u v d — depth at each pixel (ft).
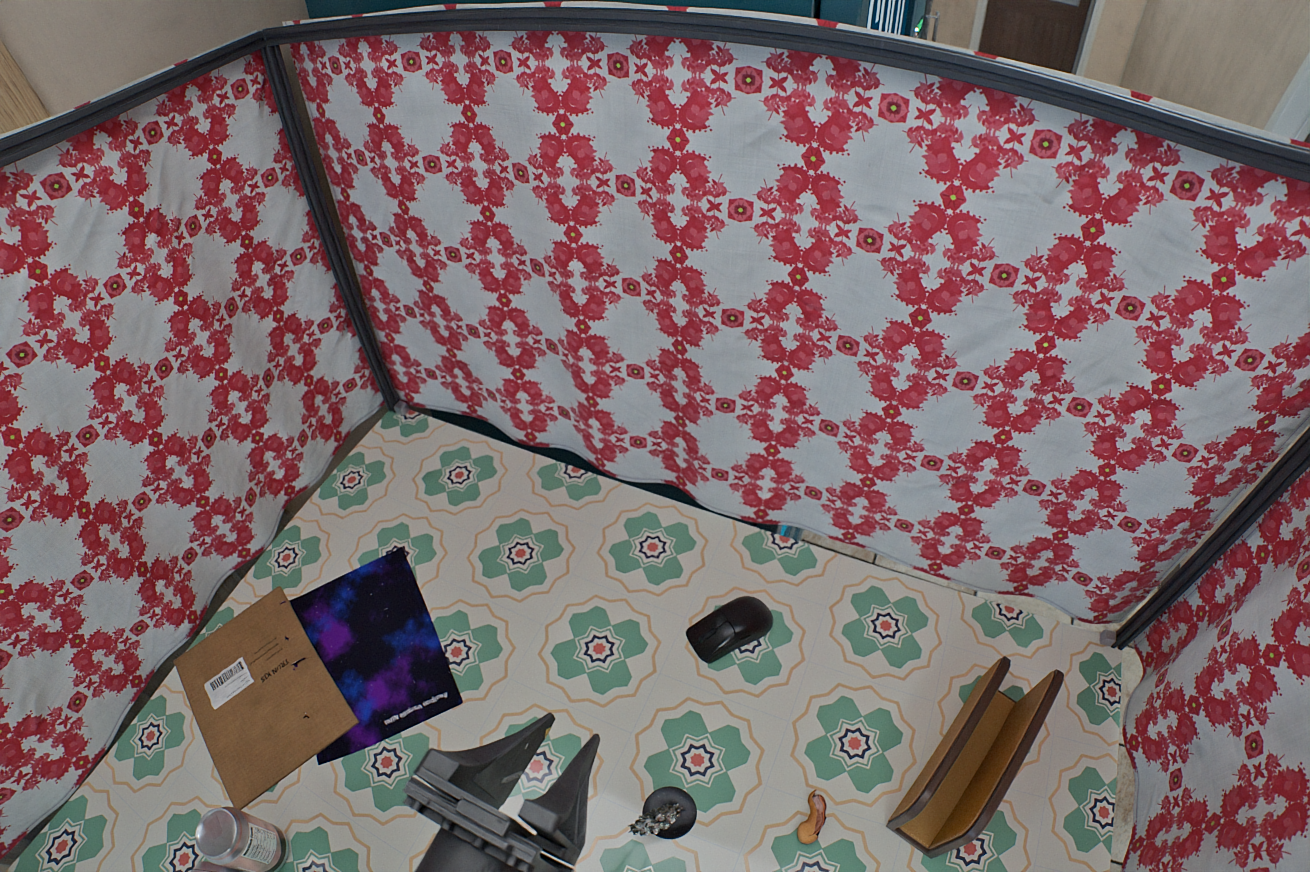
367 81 2.241
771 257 2.197
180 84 1.873
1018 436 2.249
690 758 2.407
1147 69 9.857
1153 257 1.602
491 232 2.645
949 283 1.916
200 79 2.037
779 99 1.794
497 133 2.265
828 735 2.452
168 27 2.070
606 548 3.103
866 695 2.562
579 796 1.182
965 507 2.577
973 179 1.663
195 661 2.597
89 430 2.047
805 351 2.407
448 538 3.145
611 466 3.356
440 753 1.009
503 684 2.625
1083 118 1.434
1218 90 6.727
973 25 15.121
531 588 2.952
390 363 3.600
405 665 2.670
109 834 2.013
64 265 1.780
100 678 2.241
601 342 2.787
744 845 2.163
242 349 2.696
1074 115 1.438
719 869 2.102
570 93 2.030
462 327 3.120
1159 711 2.096
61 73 1.785
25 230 1.625
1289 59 5.185
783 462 2.866
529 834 1.040
